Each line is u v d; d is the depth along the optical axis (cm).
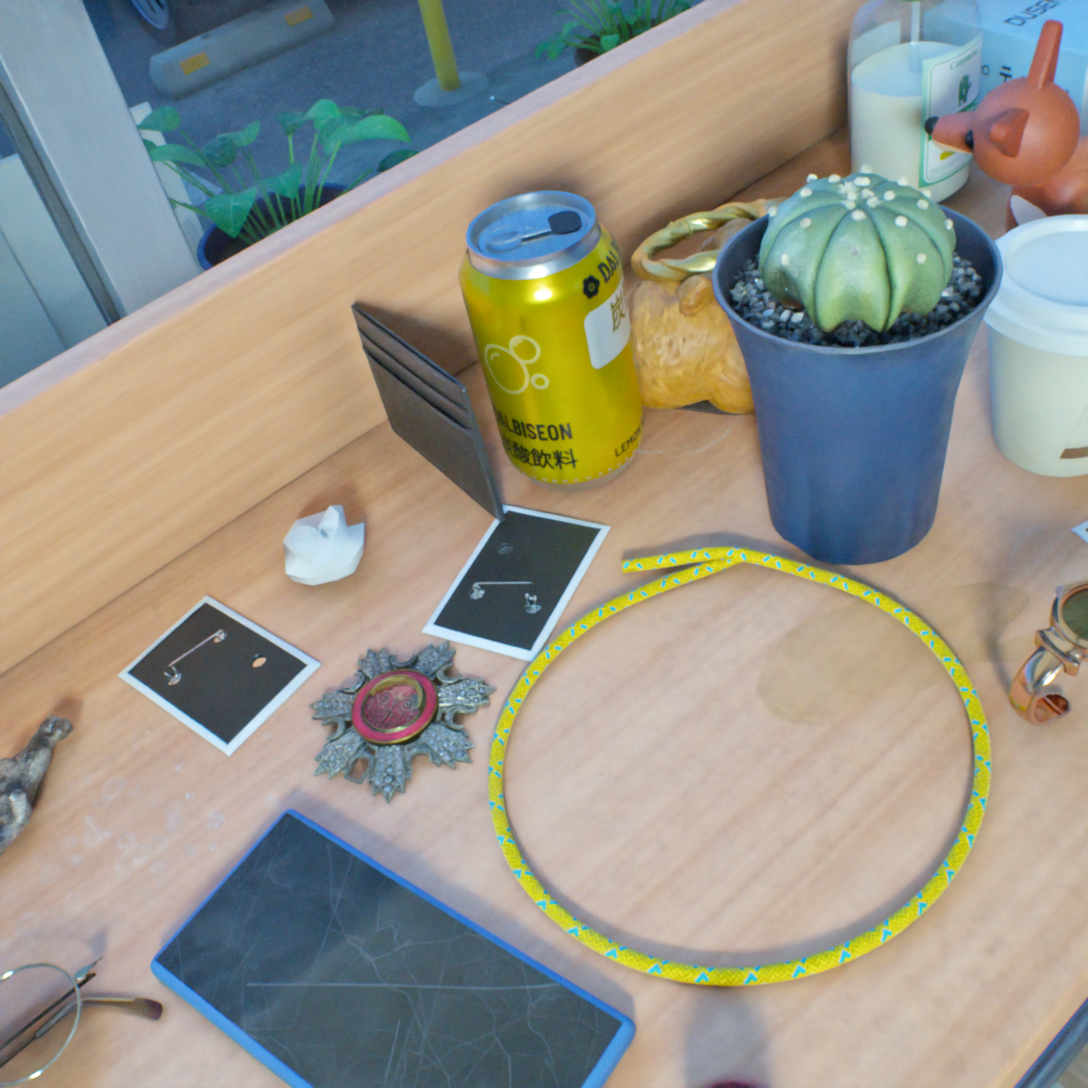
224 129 319.1
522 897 38.0
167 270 63.3
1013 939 33.8
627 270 63.4
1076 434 44.4
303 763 43.6
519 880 38.0
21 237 191.6
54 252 195.7
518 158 55.2
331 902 38.0
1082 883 34.6
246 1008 35.9
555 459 49.2
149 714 46.8
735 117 63.7
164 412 49.2
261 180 92.0
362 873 38.6
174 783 44.1
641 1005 34.7
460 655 46.0
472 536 50.7
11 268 190.2
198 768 44.4
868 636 42.8
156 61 338.7
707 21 58.9
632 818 39.3
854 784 38.6
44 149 55.9
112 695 48.0
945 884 35.0
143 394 48.1
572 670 44.4
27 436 45.6
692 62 59.6
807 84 66.4
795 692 41.7
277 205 110.4
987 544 44.9
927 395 38.7
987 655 41.2
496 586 48.0
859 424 39.2
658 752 41.0
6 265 189.2
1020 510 45.8
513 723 43.1
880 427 39.3
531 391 46.7
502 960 35.5
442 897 38.5
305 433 54.7
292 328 51.4
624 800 39.9
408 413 52.6
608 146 58.6
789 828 37.9
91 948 39.5
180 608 50.9
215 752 44.8
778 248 37.8
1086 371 41.7
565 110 55.6
